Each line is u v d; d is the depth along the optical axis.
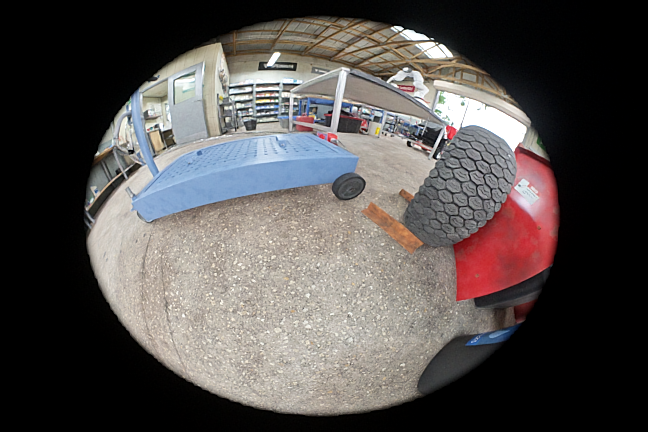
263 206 0.440
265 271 0.280
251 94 2.640
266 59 1.442
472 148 0.112
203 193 0.295
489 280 0.147
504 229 0.166
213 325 0.148
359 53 1.476
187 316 0.137
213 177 0.276
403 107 1.110
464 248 0.312
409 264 0.321
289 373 0.093
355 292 0.262
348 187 0.453
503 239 0.160
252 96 2.731
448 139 1.610
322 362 0.126
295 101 3.569
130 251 0.168
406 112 1.385
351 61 2.142
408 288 0.266
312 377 0.089
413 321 0.193
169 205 0.254
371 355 0.136
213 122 1.573
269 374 0.081
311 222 0.408
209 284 0.223
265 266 0.290
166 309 0.119
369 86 0.646
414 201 0.256
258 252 0.315
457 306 0.196
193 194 0.280
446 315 0.184
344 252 0.342
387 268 0.311
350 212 0.458
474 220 0.141
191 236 0.308
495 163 0.086
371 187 0.602
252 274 0.269
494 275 0.139
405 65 1.594
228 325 0.161
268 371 0.088
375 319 0.209
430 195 0.200
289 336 0.172
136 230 0.242
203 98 1.006
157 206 0.228
